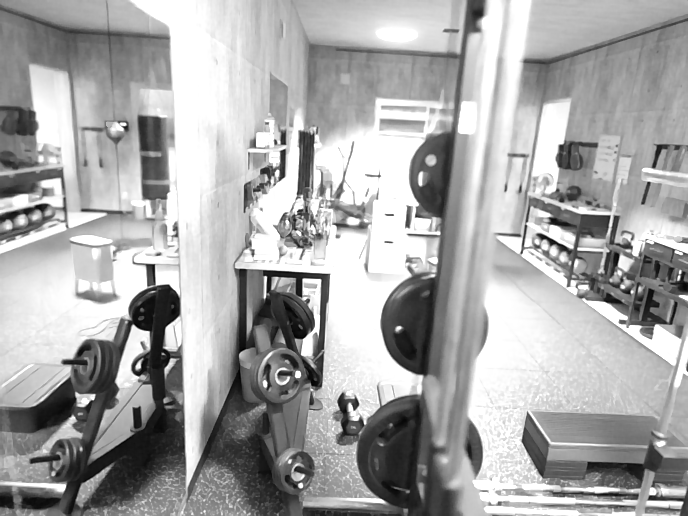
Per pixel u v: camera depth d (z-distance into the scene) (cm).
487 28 78.8
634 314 462.9
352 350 351.3
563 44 596.6
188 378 195.8
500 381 320.1
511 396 302.4
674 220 429.9
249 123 292.0
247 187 289.1
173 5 155.9
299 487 188.0
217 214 227.5
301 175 610.4
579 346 382.6
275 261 273.6
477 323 79.2
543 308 463.7
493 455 245.4
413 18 508.5
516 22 67.2
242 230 289.2
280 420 195.3
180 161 171.1
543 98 729.0
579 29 511.9
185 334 188.4
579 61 622.7
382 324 156.6
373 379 312.4
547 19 477.8
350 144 749.3
